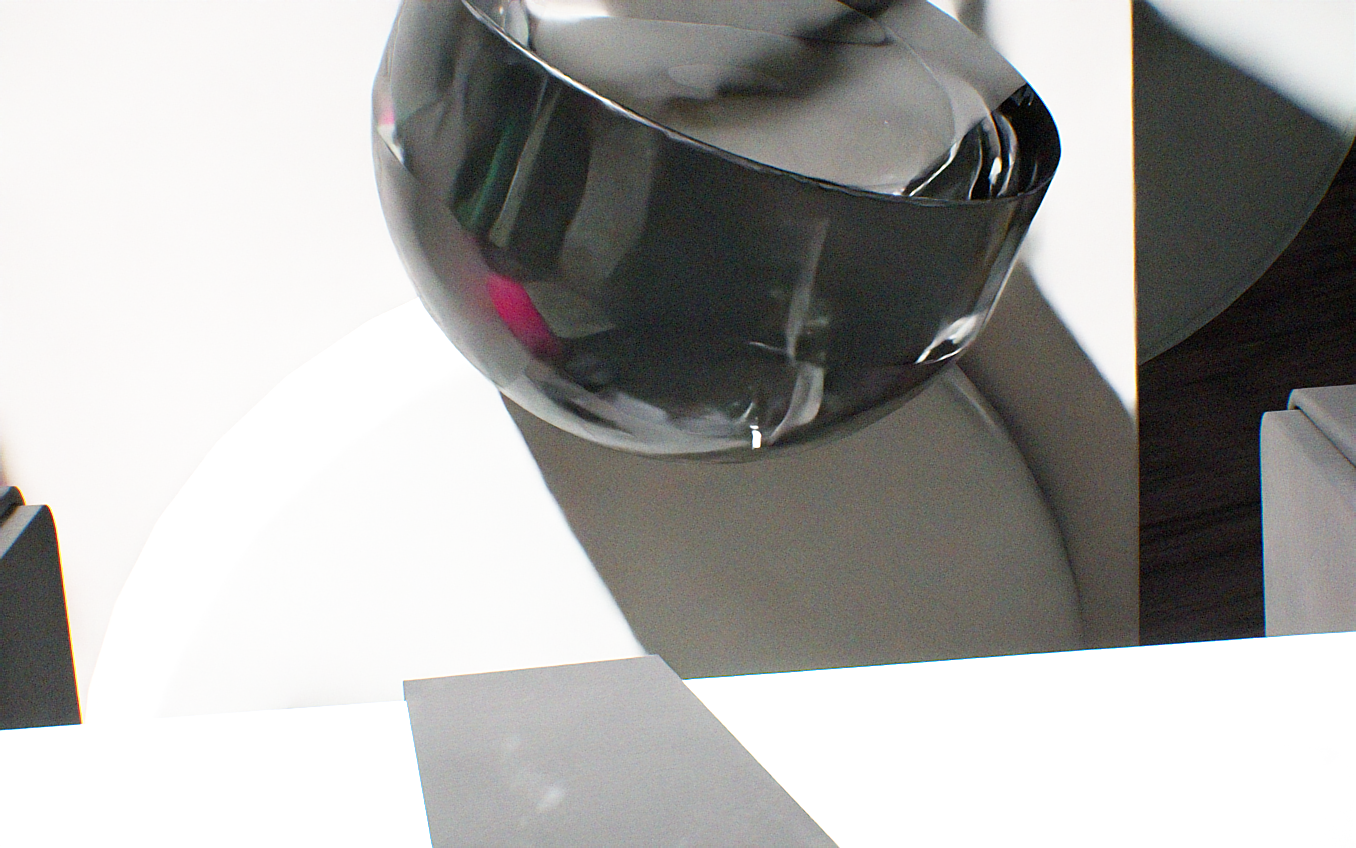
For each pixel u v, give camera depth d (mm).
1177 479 1384
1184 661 120
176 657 387
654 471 400
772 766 104
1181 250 1021
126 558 399
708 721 107
